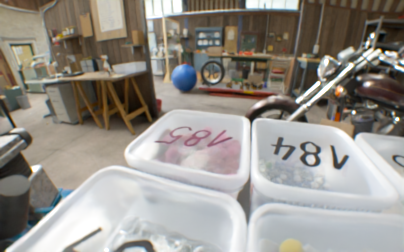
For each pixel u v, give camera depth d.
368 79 0.836
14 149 0.282
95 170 1.291
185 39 7.107
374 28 2.243
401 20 1.811
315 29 2.628
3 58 4.537
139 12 1.641
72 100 2.069
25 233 0.165
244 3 5.770
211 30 6.603
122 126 2.080
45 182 0.367
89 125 2.108
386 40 2.251
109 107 2.153
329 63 0.931
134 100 2.263
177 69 3.341
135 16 1.674
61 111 2.033
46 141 1.688
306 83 3.138
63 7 1.844
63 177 1.180
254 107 1.359
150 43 7.492
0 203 0.118
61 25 2.003
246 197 0.276
